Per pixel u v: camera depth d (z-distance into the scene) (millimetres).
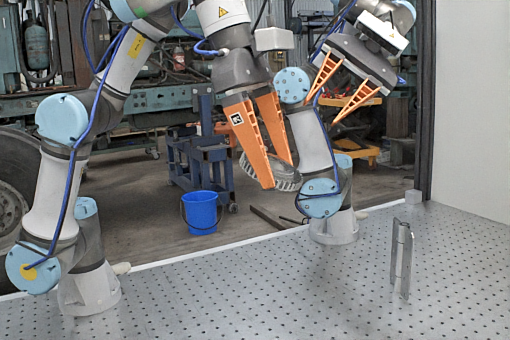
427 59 1140
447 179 1194
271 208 3483
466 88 1082
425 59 1146
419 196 1240
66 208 567
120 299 801
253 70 515
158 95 3341
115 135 7199
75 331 696
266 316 727
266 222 3181
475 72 1047
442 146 1192
